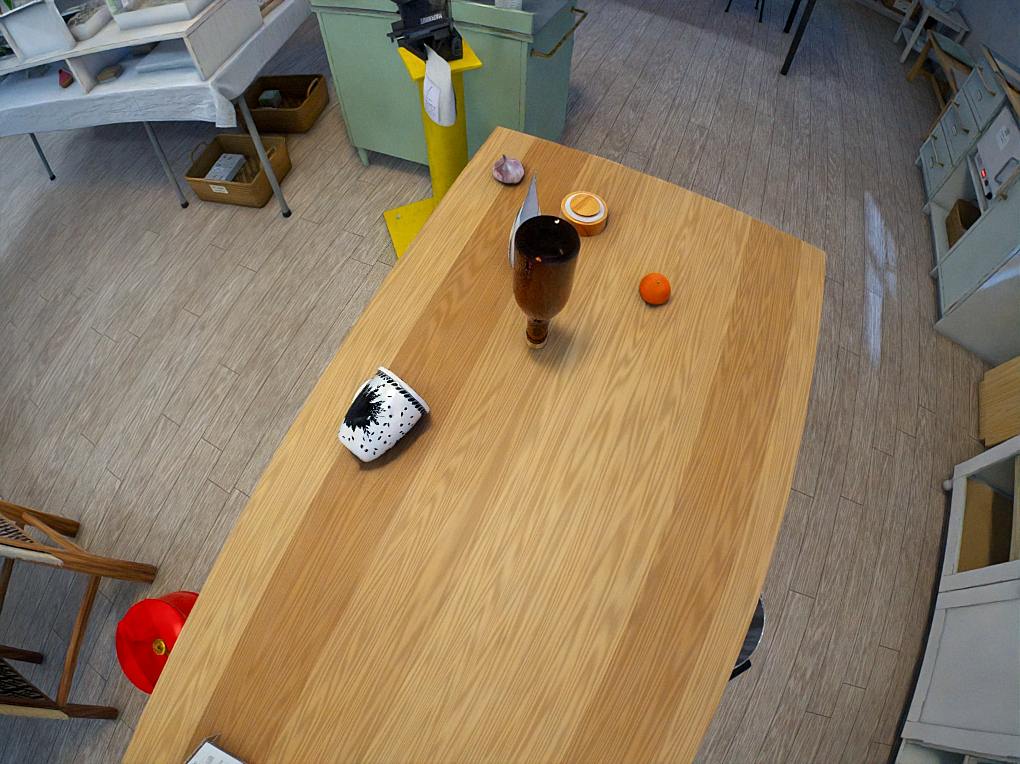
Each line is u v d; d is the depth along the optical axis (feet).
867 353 5.486
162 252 6.272
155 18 3.755
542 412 2.474
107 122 4.874
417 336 2.653
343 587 2.131
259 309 5.810
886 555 4.438
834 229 6.338
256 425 5.198
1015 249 3.951
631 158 6.801
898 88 8.378
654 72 7.821
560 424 2.447
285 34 5.070
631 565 2.162
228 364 5.508
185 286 6.000
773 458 2.348
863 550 4.487
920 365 5.407
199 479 4.937
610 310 2.707
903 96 8.242
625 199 3.047
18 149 7.994
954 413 5.104
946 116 5.986
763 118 7.378
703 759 3.721
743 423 2.430
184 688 1.883
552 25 4.420
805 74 8.175
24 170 7.580
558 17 4.463
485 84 4.704
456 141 4.621
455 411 2.480
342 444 2.414
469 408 2.486
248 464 5.016
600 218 2.900
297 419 2.468
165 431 5.162
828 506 4.721
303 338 5.631
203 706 1.853
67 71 4.883
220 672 1.933
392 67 4.934
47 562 2.829
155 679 3.015
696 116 7.294
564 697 1.921
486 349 2.617
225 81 4.431
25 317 5.919
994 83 4.520
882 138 7.423
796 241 2.933
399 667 1.983
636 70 7.827
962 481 4.202
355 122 5.948
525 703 1.914
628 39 8.322
